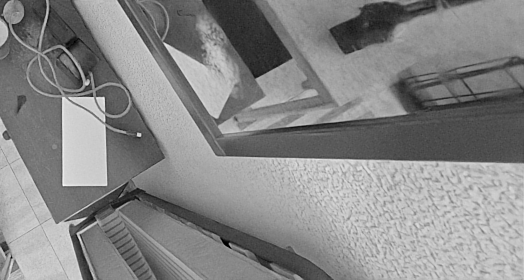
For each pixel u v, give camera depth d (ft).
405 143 0.930
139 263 4.064
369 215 1.276
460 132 0.797
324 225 1.546
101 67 3.147
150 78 2.562
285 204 1.749
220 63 1.578
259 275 1.660
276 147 1.456
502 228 0.888
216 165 2.264
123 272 2.484
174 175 3.197
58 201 2.885
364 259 1.417
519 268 0.898
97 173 2.937
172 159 3.022
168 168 3.260
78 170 2.938
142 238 3.317
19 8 3.084
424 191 1.032
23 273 5.133
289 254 1.537
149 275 4.043
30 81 3.081
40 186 2.907
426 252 1.131
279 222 1.890
